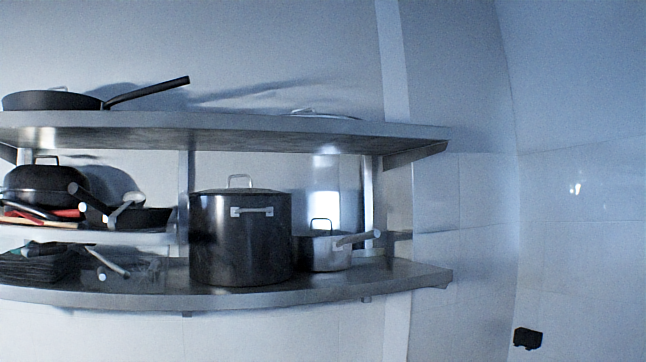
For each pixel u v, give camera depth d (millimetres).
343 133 1000
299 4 1518
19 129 808
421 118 1399
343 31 1560
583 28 1114
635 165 912
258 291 916
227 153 1377
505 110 1544
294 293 924
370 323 1464
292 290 926
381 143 1169
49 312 1134
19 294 735
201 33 1396
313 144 1185
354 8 1589
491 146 1494
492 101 1523
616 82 987
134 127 862
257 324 1343
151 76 1331
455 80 1470
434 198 1377
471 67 1506
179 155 1298
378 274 1084
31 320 1107
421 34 1445
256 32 1455
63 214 882
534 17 1377
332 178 1475
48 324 1126
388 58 1527
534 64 1415
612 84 1007
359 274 1101
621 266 933
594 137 1113
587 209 1134
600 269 1033
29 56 1201
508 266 1467
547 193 1354
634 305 834
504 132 1527
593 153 1115
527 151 1483
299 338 1379
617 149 997
